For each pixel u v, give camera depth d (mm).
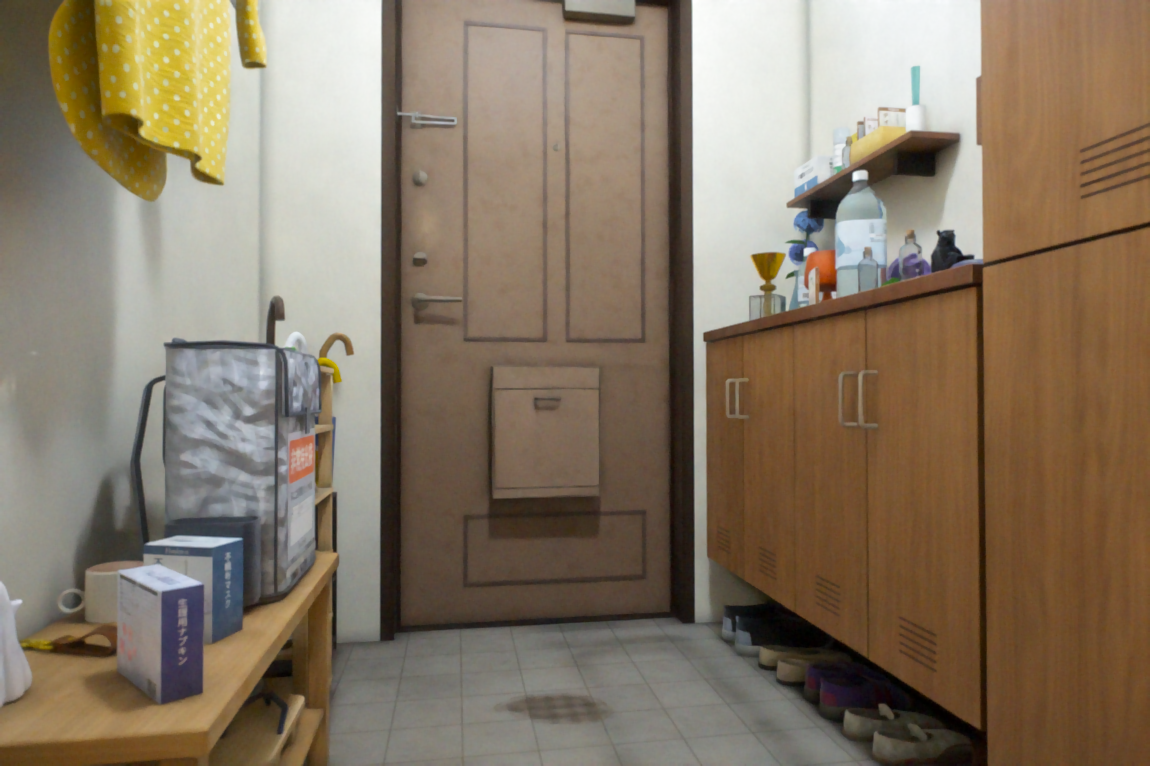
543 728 1709
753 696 1889
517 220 2529
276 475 1198
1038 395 1040
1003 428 1107
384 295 2341
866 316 1476
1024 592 1066
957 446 1208
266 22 2292
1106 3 932
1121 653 910
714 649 2239
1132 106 896
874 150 1972
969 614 1180
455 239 2492
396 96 2413
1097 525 944
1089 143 957
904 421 1351
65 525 1142
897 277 1752
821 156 2296
